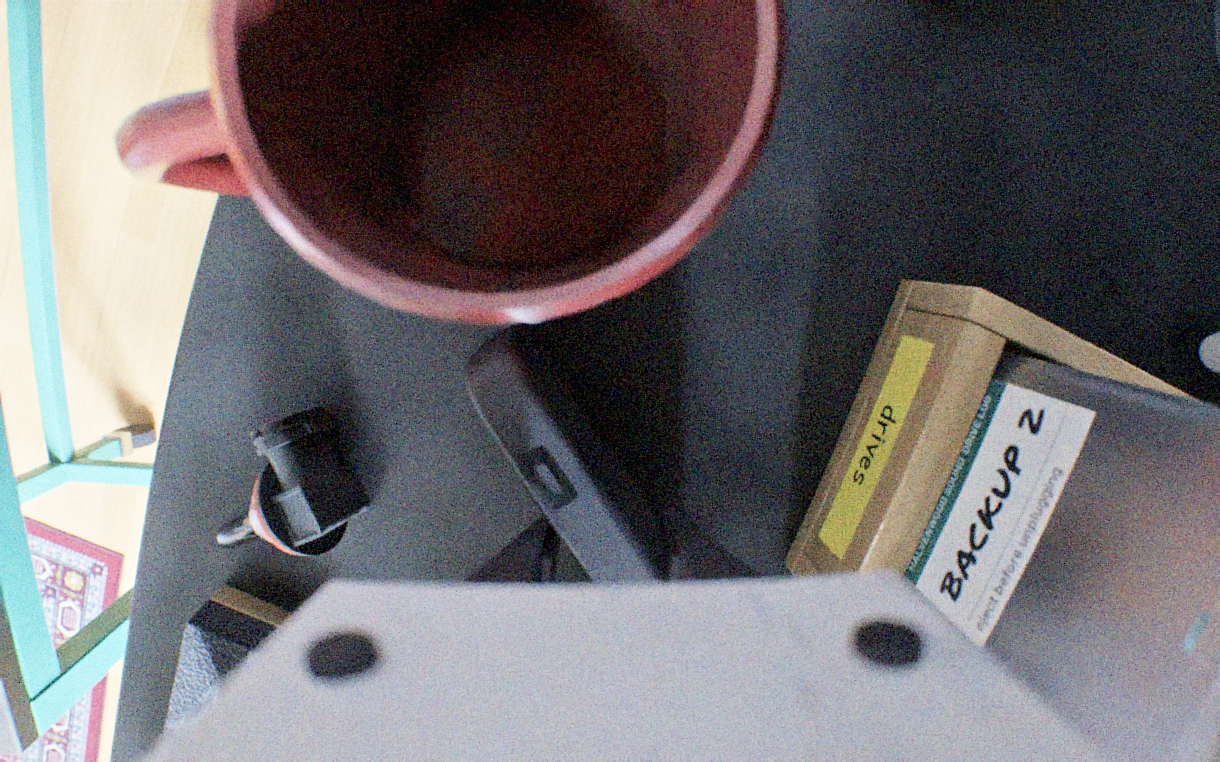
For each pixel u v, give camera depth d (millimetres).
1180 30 177
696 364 182
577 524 125
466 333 173
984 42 172
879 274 183
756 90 77
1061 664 105
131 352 861
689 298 178
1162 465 98
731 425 187
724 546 195
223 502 175
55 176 795
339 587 57
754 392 185
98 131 792
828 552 174
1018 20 171
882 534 155
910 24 169
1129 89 180
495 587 59
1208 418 93
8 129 773
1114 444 110
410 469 179
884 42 169
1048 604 113
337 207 90
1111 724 91
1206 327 201
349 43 105
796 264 179
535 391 119
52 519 895
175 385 167
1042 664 109
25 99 598
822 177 175
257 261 163
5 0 737
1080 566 109
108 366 860
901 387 166
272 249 163
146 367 868
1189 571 88
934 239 182
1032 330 148
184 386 167
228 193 120
